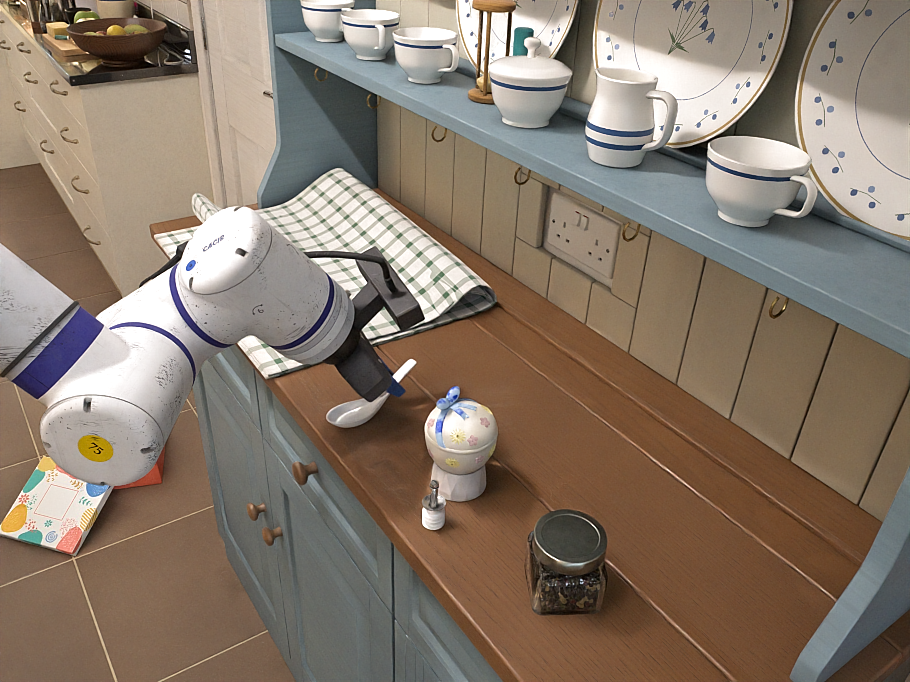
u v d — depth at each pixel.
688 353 1.029
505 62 0.918
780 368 0.912
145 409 0.656
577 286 1.181
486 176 1.297
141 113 2.451
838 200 0.740
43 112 3.219
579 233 1.158
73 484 1.998
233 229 0.738
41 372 0.642
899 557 0.620
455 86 1.100
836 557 0.809
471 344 1.131
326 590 1.206
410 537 0.809
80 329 0.659
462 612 0.734
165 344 0.725
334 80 1.464
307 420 0.967
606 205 0.790
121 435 0.646
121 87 2.381
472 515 0.840
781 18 0.761
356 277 1.268
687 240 0.715
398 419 0.975
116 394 0.644
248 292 0.736
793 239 0.697
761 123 0.843
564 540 0.715
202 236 0.759
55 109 2.849
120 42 2.312
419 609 0.913
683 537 0.825
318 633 1.327
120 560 1.902
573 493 0.876
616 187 0.787
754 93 0.795
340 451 0.919
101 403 0.633
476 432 0.810
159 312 0.755
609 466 0.917
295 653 1.525
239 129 2.173
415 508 0.845
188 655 1.688
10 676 1.620
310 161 1.515
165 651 1.693
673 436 0.971
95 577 1.854
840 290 0.616
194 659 1.680
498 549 0.800
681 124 0.880
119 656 1.676
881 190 0.714
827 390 0.867
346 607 1.140
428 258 1.249
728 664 0.695
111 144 2.443
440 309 1.174
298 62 1.407
